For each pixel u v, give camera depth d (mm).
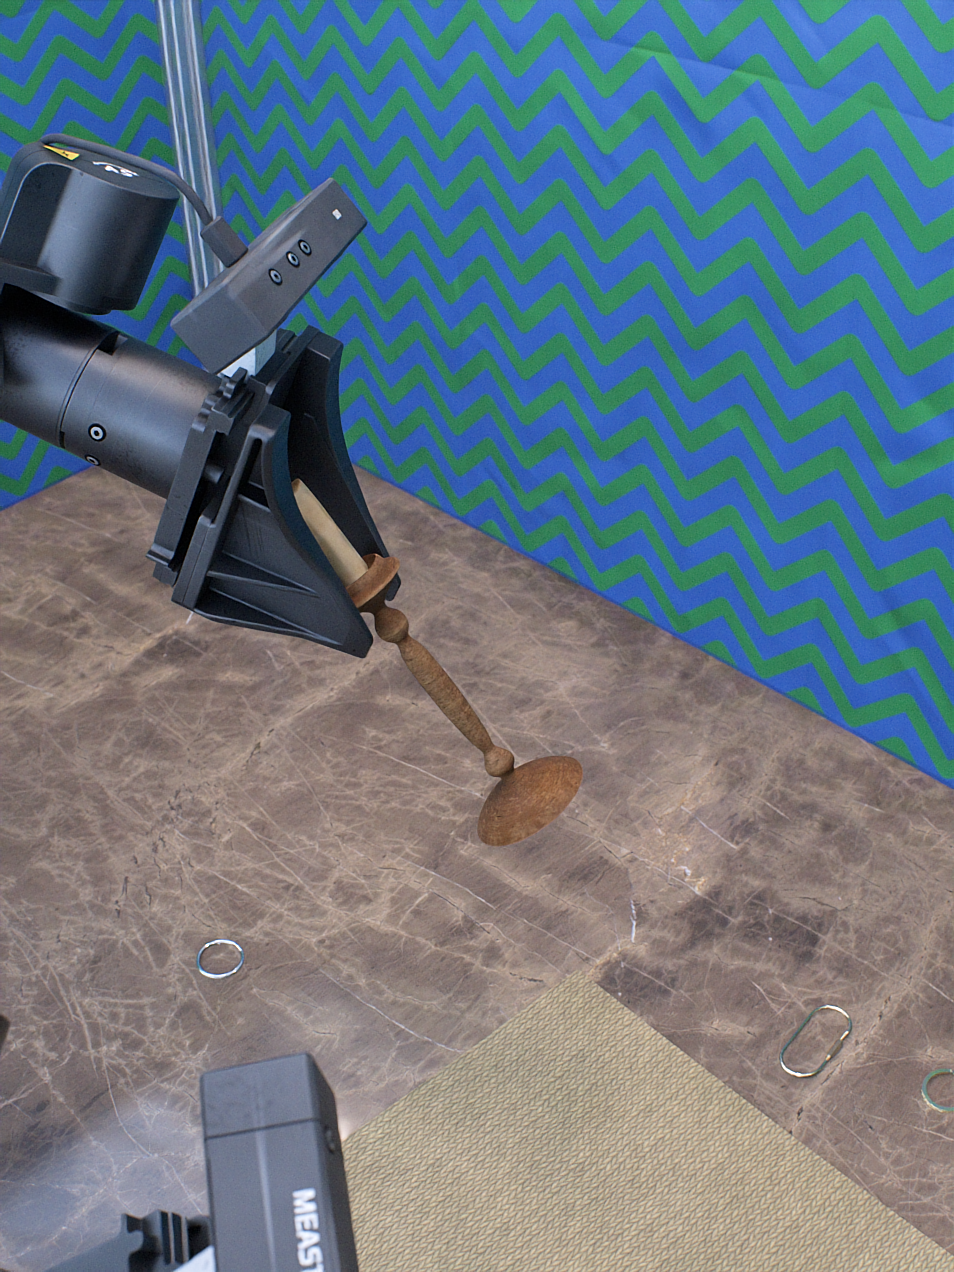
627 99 849
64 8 1064
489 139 957
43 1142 721
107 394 553
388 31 976
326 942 838
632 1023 776
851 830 894
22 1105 741
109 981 815
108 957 830
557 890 866
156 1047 775
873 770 938
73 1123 732
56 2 1056
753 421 904
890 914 834
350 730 993
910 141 716
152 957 830
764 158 795
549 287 986
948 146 699
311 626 594
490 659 1051
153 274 1259
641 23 809
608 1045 764
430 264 1071
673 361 932
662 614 1064
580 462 1052
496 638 1071
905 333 782
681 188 854
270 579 577
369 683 1034
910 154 720
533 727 989
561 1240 665
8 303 555
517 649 1060
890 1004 779
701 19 776
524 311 1018
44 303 563
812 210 788
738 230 837
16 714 1018
